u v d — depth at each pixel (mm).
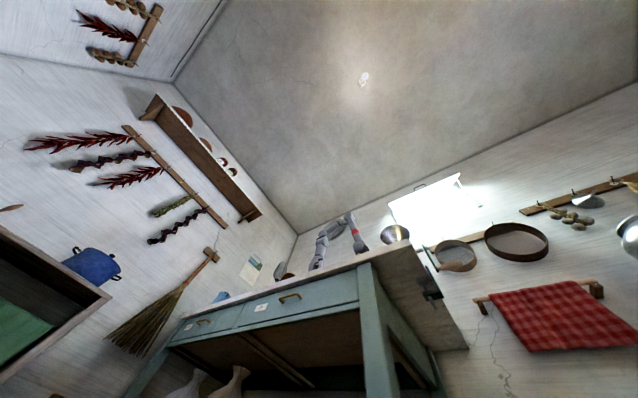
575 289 700
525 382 646
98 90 1427
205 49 1899
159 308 1096
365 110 1912
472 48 1543
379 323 452
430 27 1527
